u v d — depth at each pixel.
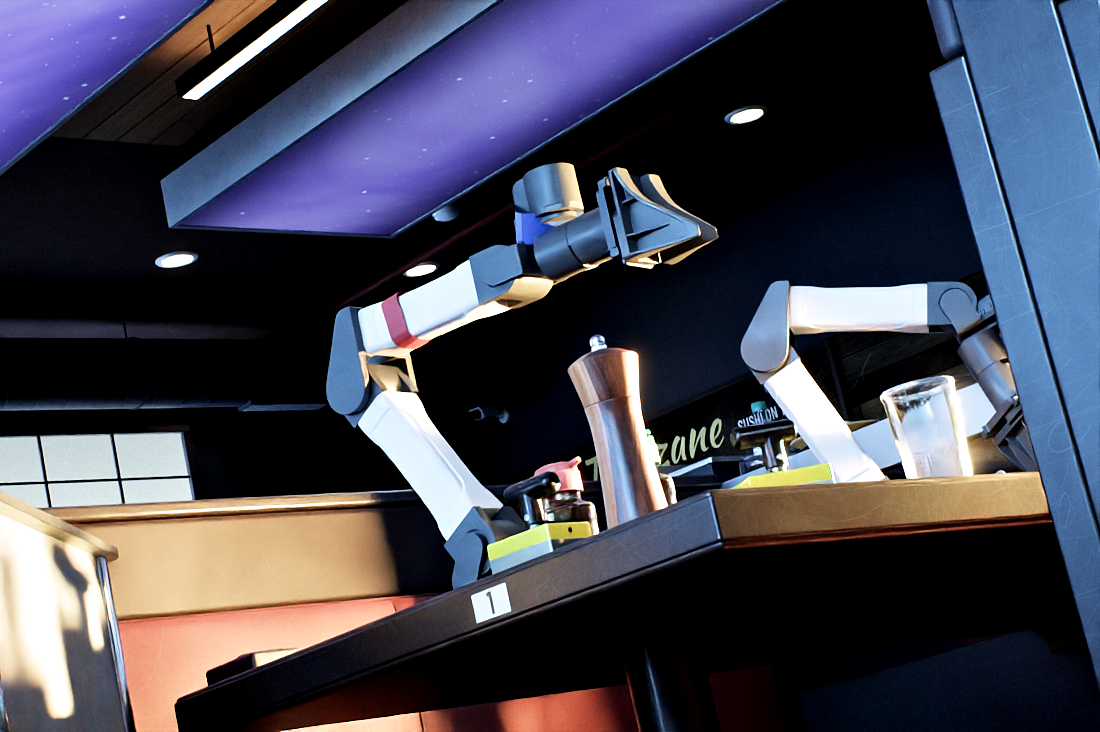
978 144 1.335
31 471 8.805
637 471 1.956
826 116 8.040
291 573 2.951
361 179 6.751
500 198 8.170
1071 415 1.285
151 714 2.704
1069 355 1.286
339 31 6.356
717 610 2.024
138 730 2.685
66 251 7.723
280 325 9.204
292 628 2.883
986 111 1.330
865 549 1.812
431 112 6.318
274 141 6.368
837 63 7.511
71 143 6.757
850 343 8.642
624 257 2.292
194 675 2.761
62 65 5.461
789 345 2.876
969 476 1.853
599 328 9.723
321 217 7.024
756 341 2.875
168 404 8.698
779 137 8.163
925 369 8.365
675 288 9.368
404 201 7.043
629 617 1.930
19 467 8.776
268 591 2.918
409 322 2.504
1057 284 1.292
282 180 6.611
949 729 3.235
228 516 2.921
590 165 8.017
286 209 6.877
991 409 3.151
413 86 6.092
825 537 1.710
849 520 1.732
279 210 6.872
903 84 7.872
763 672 3.419
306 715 2.164
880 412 8.533
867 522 1.745
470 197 8.085
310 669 2.023
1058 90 1.291
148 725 2.696
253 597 2.900
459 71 6.056
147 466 9.162
